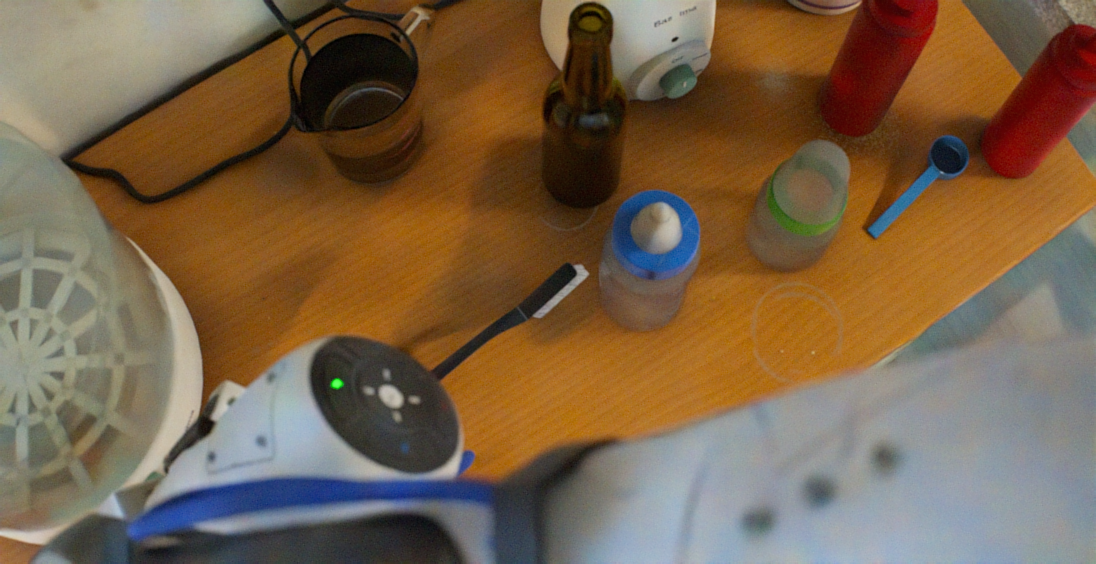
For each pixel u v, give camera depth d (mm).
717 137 881
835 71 828
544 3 859
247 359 828
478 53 906
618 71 840
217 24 883
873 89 801
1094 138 1011
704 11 814
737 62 902
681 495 242
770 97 892
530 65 902
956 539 185
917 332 833
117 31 814
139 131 888
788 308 837
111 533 336
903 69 773
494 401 818
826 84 858
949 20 916
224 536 312
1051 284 1217
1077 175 871
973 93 894
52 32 768
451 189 869
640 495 252
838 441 217
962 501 188
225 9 872
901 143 879
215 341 833
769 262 849
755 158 875
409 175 873
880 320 834
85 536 375
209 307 841
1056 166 873
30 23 745
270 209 865
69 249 777
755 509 218
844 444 215
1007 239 853
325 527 281
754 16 916
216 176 875
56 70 808
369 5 921
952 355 225
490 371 825
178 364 753
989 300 1373
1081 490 173
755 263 849
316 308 840
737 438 244
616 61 829
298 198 868
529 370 825
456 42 909
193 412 783
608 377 823
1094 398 183
